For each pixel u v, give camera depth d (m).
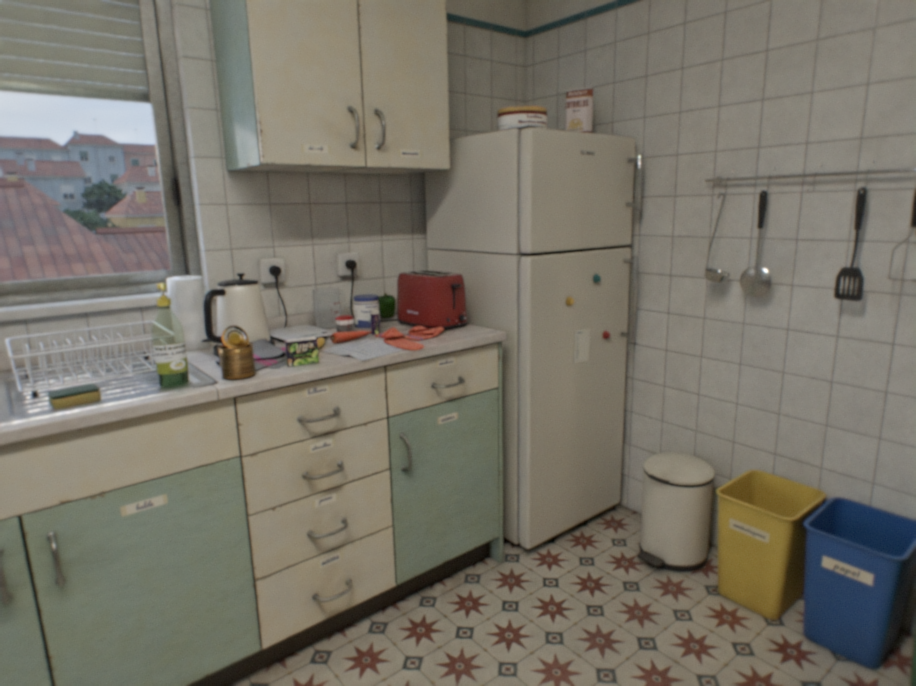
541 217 2.020
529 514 2.230
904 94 1.652
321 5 1.766
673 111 2.191
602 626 1.901
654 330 2.396
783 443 2.061
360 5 1.842
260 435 1.568
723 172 2.081
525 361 2.108
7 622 1.275
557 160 2.026
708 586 2.089
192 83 1.869
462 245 2.285
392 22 1.919
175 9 1.819
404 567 1.955
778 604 1.893
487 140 2.089
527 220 1.997
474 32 2.511
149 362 1.745
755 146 1.984
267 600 1.658
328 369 1.641
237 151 1.866
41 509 1.287
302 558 1.707
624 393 2.495
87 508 1.337
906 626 1.848
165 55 1.862
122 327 1.854
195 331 1.862
